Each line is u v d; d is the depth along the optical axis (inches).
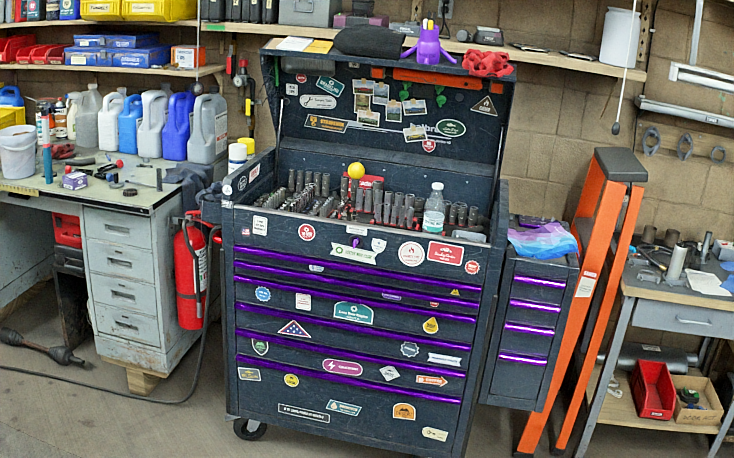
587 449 98.06
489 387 80.49
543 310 73.96
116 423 94.39
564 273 72.64
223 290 82.49
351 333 81.01
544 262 72.88
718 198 95.90
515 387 79.77
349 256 76.94
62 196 86.57
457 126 86.32
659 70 91.05
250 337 83.63
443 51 75.08
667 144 94.13
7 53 102.67
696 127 92.75
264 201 84.45
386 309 78.61
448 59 75.64
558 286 72.43
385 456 94.75
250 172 83.10
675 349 103.59
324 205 81.48
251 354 85.86
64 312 107.21
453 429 83.34
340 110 89.03
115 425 93.89
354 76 84.90
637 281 82.62
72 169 96.73
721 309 79.29
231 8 90.75
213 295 112.45
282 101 89.12
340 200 90.31
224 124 106.94
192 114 104.64
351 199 90.00
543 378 78.32
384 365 81.77
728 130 91.49
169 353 96.79
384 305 77.39
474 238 80.07
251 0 89.69
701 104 91.21
